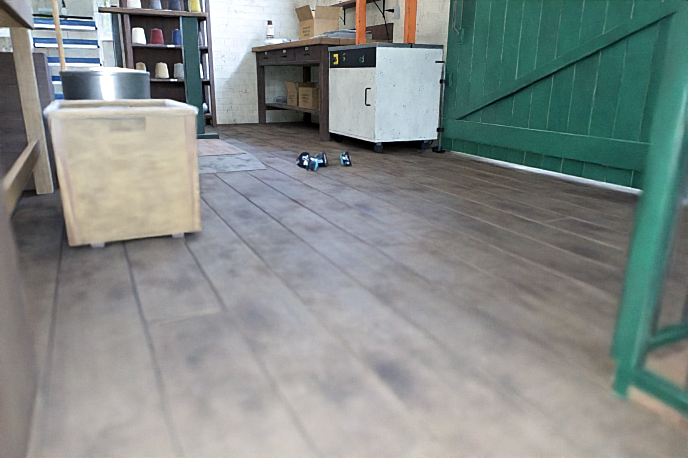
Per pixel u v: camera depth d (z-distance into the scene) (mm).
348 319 1229
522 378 995
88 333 1150
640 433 843
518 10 3157
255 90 6167
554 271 1547
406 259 1635
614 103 2660
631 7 2518
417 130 3950
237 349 1089
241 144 4315
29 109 2360
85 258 1616
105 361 1038
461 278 1485
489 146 3529
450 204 2350
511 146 3312
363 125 3928
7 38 10606
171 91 5738
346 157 3277
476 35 3513
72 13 10993
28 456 779
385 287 1418
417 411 893
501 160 3442
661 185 813
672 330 1011
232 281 1447
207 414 879
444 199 2445
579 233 1929
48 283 1422
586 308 1300
